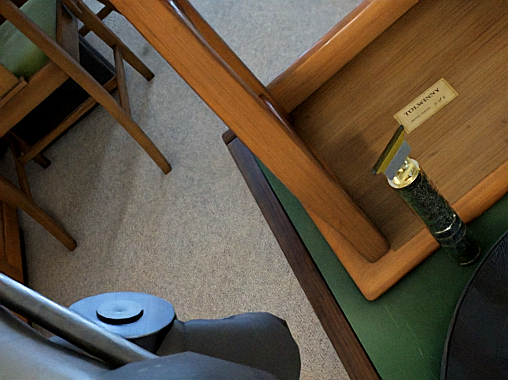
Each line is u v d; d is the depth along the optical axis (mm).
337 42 861
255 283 1811
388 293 699
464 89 754
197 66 538
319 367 1575
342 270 745
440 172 715
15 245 2323
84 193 2477
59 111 2707
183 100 2435
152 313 101
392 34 863
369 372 663
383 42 865
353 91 849
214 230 2002
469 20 803
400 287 695
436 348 640
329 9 2242
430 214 613
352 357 682
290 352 100
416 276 691
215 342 98
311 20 2265
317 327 1634
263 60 2297
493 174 680
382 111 805
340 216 655
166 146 2349
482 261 628
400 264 692
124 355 54
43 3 2264
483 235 673
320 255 772
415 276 692
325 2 2273
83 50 2599
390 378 650
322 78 880
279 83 867
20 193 2261
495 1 796
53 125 2733
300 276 770
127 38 2904
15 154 2499
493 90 732
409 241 693
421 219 621
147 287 2035
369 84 840
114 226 2278
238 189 2036
